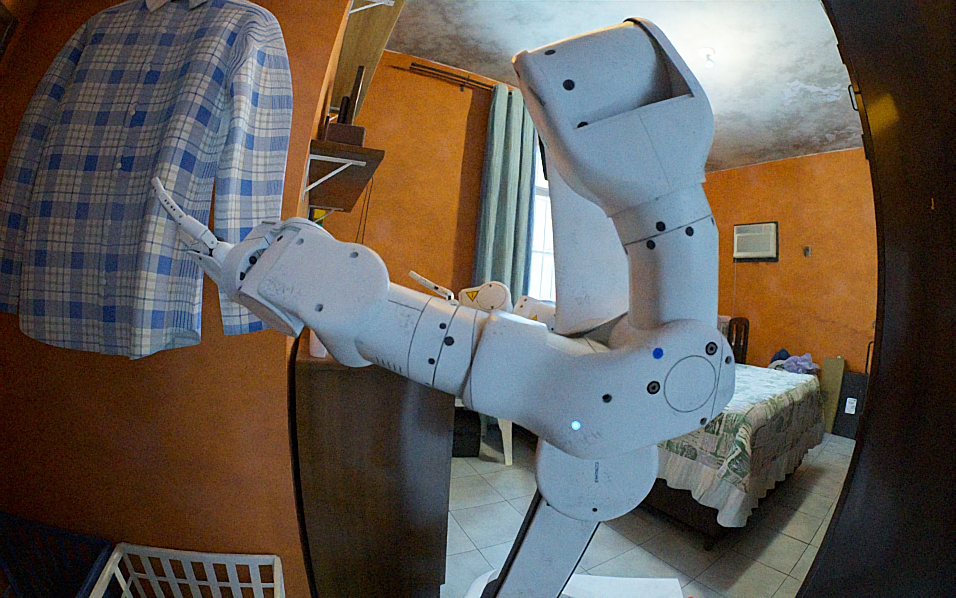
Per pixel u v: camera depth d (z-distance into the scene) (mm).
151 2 344
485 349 272
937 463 308
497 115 2691
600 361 252
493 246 2817
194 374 621
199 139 448
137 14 338
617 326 337
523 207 2818
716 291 256
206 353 635
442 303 303
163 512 560
